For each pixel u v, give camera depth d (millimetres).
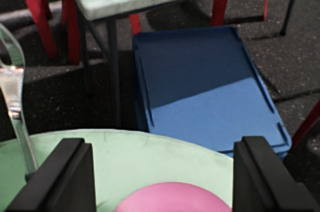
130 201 545
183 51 1461
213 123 1229
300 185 92
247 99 1301
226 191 579
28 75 1831
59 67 1872
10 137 1586
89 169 101
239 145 98
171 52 1455
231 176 596
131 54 1947
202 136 1193
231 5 2254
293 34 2082
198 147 631
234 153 102
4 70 344
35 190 74
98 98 1741
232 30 1553
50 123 1640
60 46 1977
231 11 2213
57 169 83
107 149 625
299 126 1513
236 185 100
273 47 2006
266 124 1230
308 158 1546
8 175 590
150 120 1232
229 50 1470
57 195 75
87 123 1644
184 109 1266
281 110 1715
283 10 2230
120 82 1812
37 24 1789
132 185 582
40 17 1787
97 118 1663
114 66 1203
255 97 1308
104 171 598
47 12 2117
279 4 2270
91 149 104
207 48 1475
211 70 1394
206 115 1251
